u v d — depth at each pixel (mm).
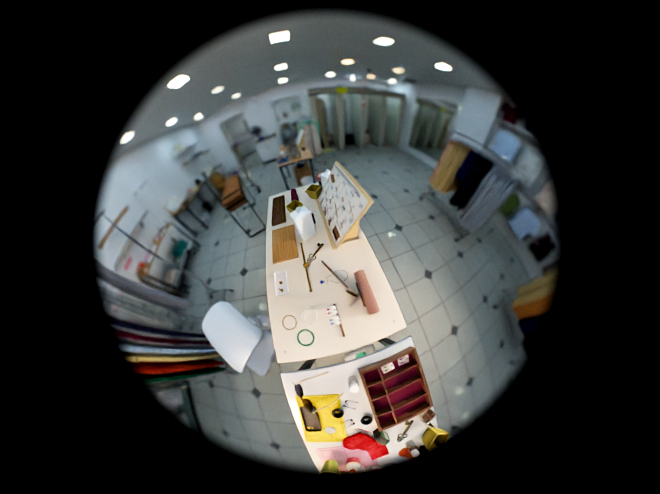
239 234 2027
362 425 188
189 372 403
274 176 3146
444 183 1352
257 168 3857
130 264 574
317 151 2795
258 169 3766
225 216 2436
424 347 852
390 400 242
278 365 921
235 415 452
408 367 302
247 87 1430
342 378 337
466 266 1224
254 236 1948
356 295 522
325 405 264
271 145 3481
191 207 2201
